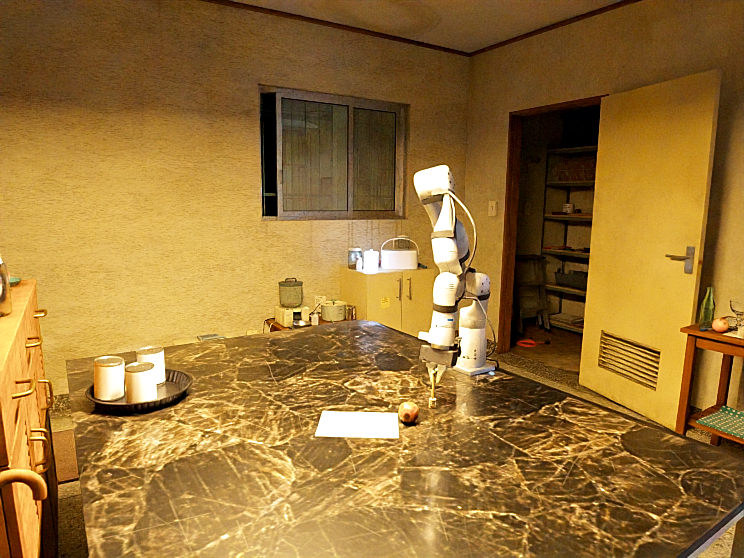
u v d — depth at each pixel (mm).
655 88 2820
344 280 3881
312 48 3549
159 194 3156
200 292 3385
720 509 940
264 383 1601
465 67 4303
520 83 3862
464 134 4405
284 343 2055
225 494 987
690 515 923
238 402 1446
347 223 3911
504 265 4163
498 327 4267
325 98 3720
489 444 1209
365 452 1165
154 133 3087
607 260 3244
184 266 3304
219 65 3231
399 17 3476
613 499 979
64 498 2120
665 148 2779
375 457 1143
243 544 841
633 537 863
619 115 3088
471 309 1684
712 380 2833
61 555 1771
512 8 3272
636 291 3025
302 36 3497
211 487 1011
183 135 3179
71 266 2951
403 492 1004
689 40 2787
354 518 918
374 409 1410
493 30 3708
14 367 1039
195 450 1161
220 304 3470
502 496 991
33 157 2768
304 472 1075
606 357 3303
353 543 849
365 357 1883
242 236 3483
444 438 1239
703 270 2834
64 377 3015
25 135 2732
